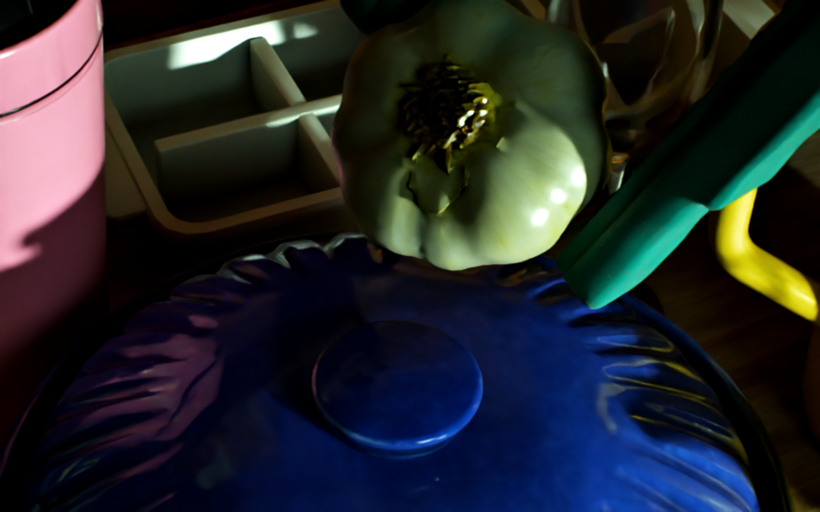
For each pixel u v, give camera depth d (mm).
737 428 588
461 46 302
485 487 505
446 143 296
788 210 767
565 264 309
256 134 744
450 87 299
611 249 300
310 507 498
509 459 512
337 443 515
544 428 522
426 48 304
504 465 511
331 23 800
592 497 508
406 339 527
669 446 533
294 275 573
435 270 574
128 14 1027
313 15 794
